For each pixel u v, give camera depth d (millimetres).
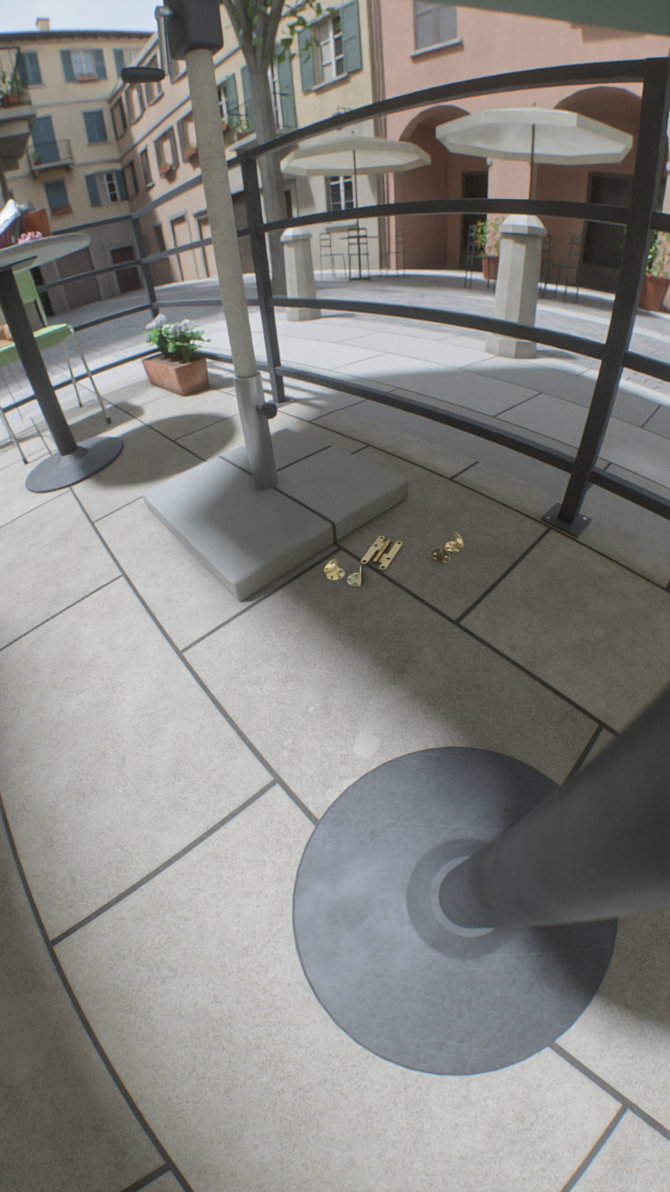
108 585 852
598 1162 161
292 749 568
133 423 1591
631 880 98
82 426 1674
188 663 689
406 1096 250
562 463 824
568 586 751
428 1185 176
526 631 684
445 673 640
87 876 434
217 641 721
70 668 692
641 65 276
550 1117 208
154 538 963
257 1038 303
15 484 1318
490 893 219
